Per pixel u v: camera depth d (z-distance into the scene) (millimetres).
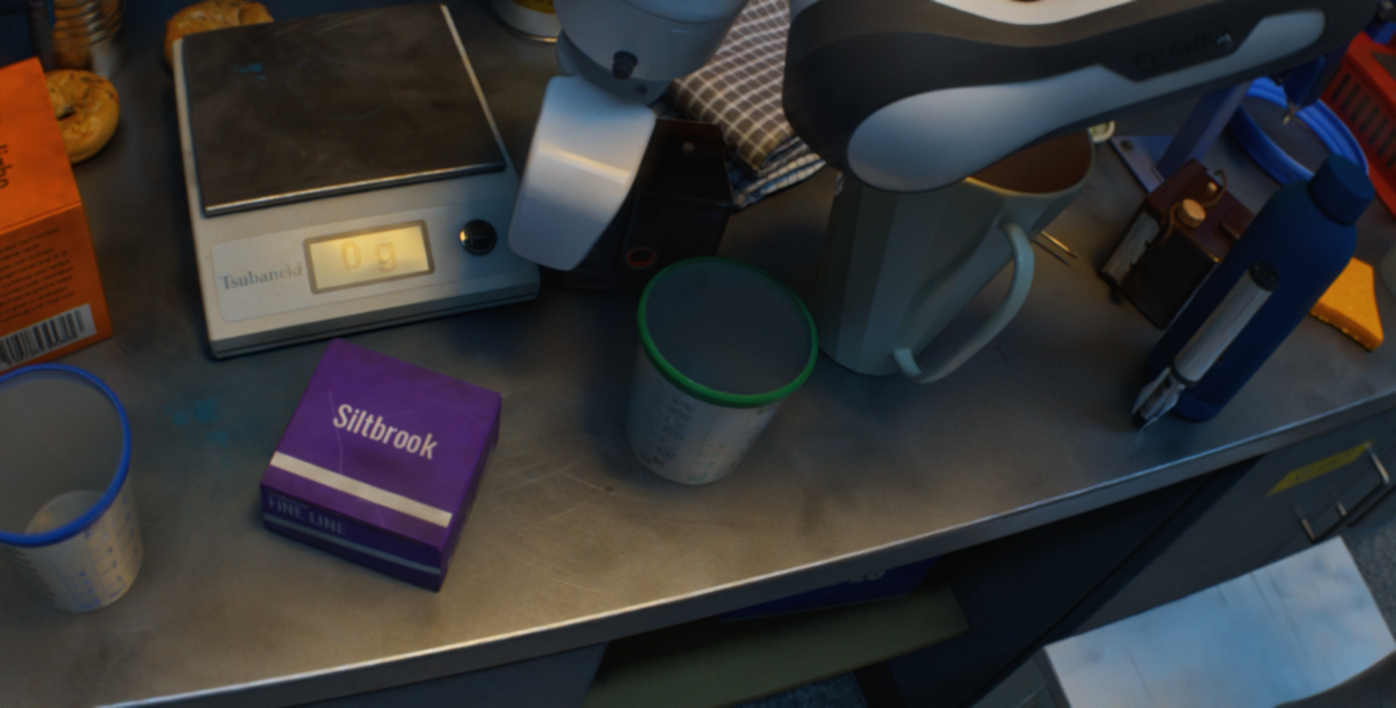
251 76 652
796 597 1211
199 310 611
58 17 639
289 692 506
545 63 820
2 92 529
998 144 427
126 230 631
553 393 640
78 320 555
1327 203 614
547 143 520
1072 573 1114
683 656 1186
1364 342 876
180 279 620
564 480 607
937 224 570
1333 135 1078
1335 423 839
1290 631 822
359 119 651
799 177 791
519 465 605
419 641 529
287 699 512
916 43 394
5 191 489
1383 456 1129
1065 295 806
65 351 564
